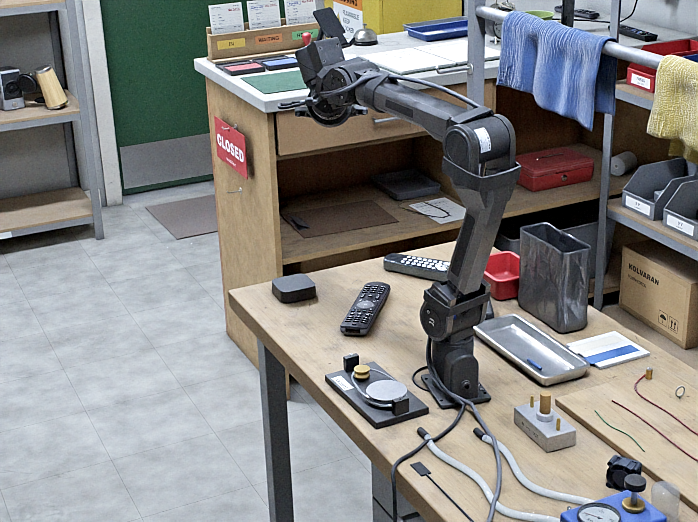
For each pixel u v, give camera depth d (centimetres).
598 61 178.5
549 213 415.7
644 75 326.1
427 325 168.5
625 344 184.7
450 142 153.5
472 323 169.1
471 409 168.3
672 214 327.0
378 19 471.5
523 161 377.9
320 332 193.5
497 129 153.5
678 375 175.9
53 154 490.9
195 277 432.2
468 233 158.4
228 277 371.2
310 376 179.3
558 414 161.3
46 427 333.2
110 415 338.5
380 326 194.9
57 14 468.8
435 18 482.1
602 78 182.9
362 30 362.1
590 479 150.6
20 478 308.8
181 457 316.0
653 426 159.6
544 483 150.1
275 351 192.2
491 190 153.5
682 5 365.1
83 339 386.1
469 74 215.5
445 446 159.1
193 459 314.9
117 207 507.7
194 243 464.6
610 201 352.0
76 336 388.4
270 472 222.7
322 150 320.7
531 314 197.5
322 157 377.3
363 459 312.3
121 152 512.1
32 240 473.3
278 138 310.8
